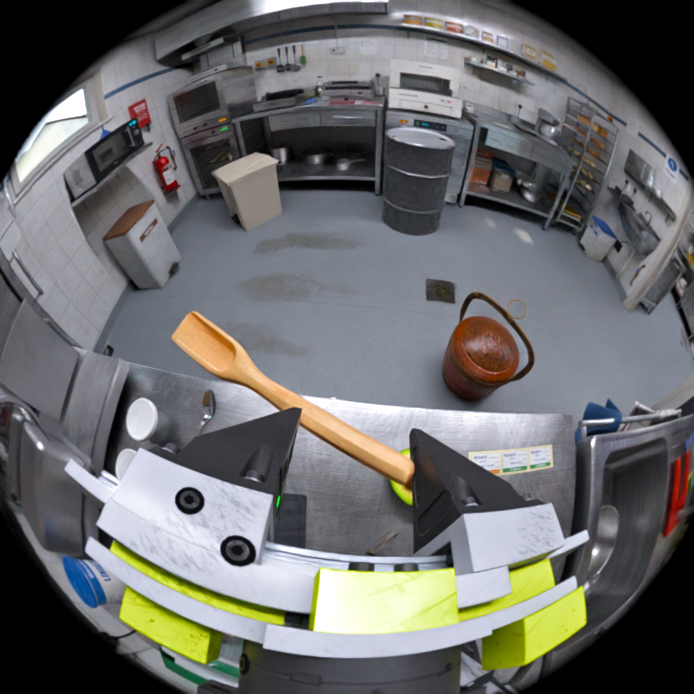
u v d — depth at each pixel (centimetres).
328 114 149.9
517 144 137.2
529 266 175.3
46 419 32.7
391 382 134.5
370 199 215.4
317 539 32.2
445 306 156.3
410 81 131.6
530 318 151.3
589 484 29.5
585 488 30.3
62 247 89.0
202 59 107.4
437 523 7.7
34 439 17.8
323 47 122.3
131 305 169.5
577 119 109.1
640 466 36.4
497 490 8.0
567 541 5.9
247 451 8.0
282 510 34.3
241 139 170.2
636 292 135.6
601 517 38.9
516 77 97.4
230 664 15.6
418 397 130.2
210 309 161.2
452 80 118.9
